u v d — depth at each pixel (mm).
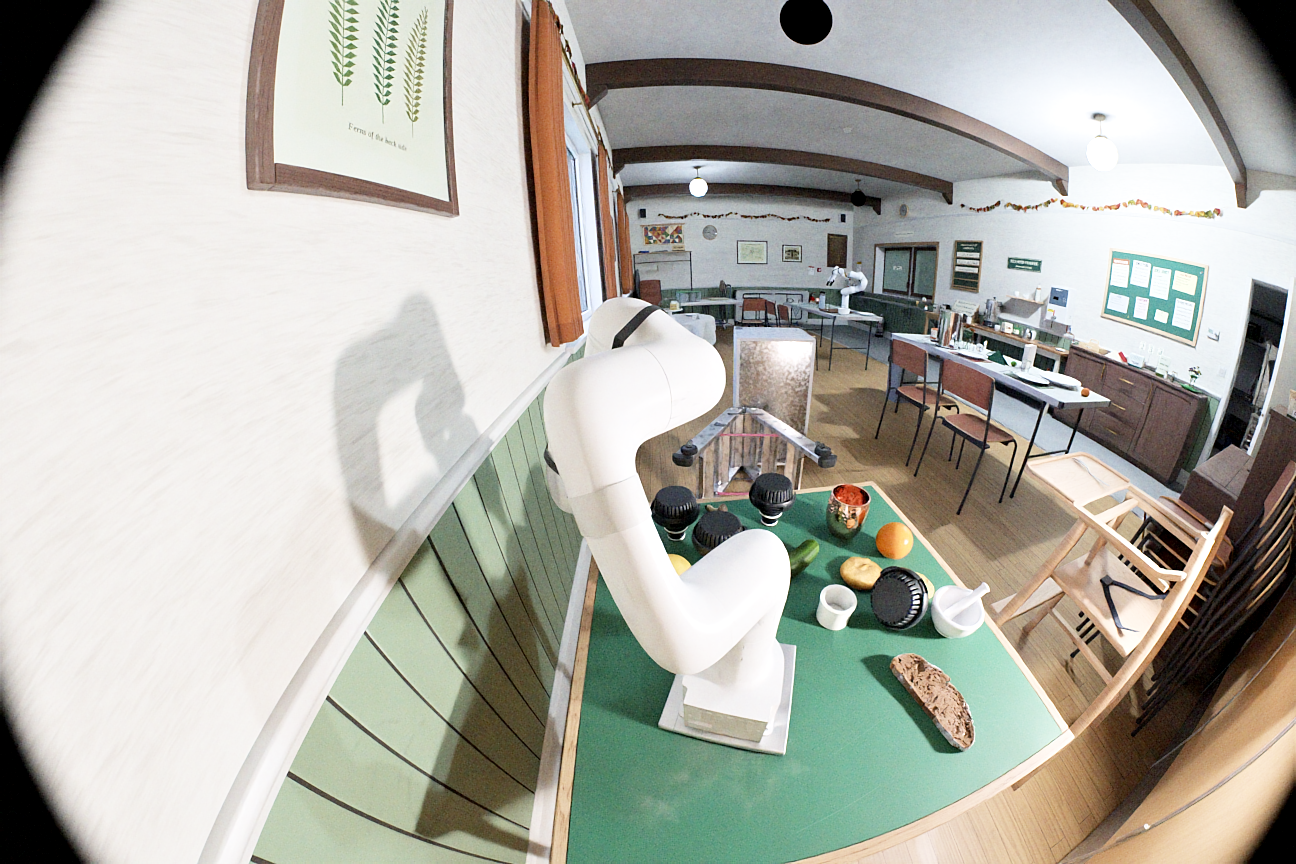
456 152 557
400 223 430
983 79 1344
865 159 3857
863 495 714
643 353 273
